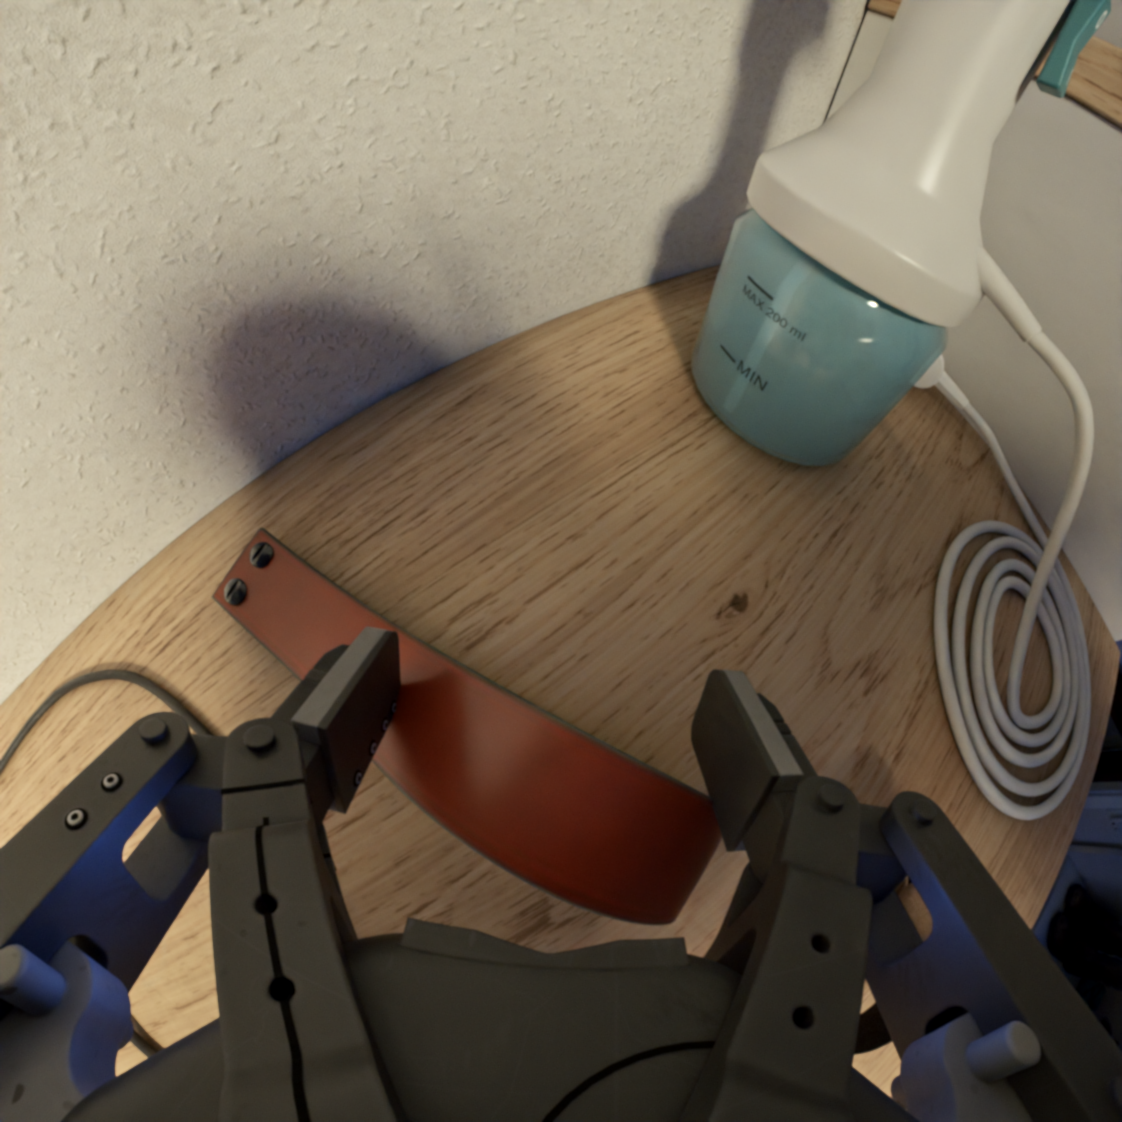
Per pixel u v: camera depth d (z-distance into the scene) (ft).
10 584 0.294
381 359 0.530
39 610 0.351
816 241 0.299
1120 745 1.680
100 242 0.185
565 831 0.239
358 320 0.457
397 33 0.195
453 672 0.315
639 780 0.252
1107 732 2.569
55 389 0.234
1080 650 0.444
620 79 0.333
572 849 0.234
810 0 0.263
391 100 0.253
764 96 0.421
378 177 0.320
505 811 0.247
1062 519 0.289
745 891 0.188
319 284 0.384
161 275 0.251
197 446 0.423
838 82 0.424
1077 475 0.252
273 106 0.198
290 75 0.183
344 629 0.406
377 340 0.500
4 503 0.244
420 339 0.545
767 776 0.209
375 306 0.456
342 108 0.235
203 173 0.208
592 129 0.389
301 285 0.370
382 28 0.185
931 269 0.248
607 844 0.236
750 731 0.241
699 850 0.260
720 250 0.748
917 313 0.291
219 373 0.379
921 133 0.184
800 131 0.519
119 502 0.379
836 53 0.361
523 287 0.575
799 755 0.238
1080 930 1.449
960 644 0.447
